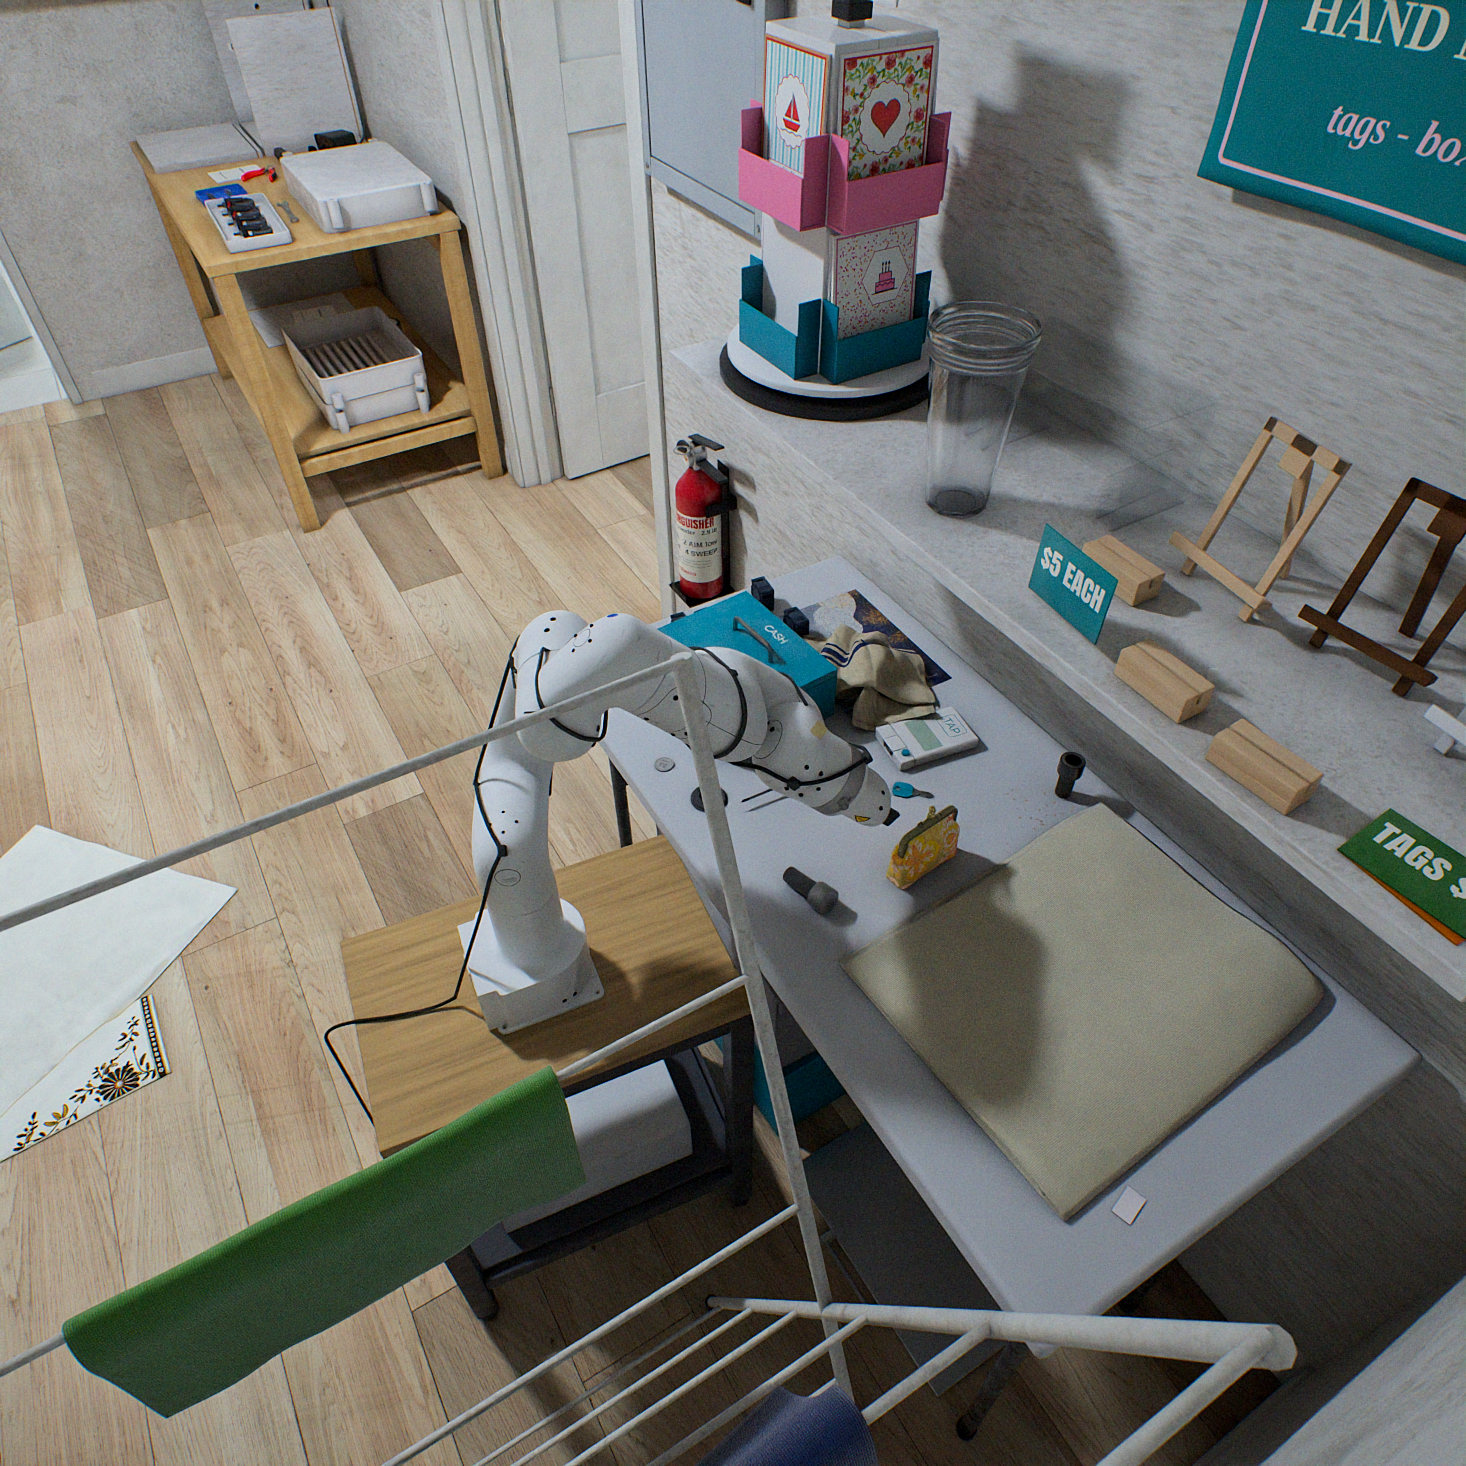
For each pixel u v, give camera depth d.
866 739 1.346
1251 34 0.813
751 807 1.263
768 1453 0.531
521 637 1.016
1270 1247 1.388
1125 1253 0.896
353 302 3.653
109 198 3.289
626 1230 1.619
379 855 2.155
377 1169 0.629
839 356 1.127
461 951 1.282
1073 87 0.994
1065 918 1.135
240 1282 0.607
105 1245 1.607
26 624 2.710
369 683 2.539
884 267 1.113
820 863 1.201
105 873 2.112
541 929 1.141
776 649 1.349
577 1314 1.534
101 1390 1.467
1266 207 0.875
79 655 2.620
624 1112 1.496
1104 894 1.146
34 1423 1.439
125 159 3.250
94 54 3.062
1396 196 0.766
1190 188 0.928
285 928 2.026
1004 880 1.173
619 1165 1.476
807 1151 1.707
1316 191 0.817
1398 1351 0.867
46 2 2.941
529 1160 0.697
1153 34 0.905
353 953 1.281
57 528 3.032
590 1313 1.535
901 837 1.228
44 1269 1.582
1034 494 1.042
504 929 1.133
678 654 0.624
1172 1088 0.989
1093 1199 0.928
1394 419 0.848
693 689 0.625
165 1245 1.606
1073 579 0.855
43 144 3.126
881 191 1.027
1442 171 0.735
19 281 3.287
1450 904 0.678
